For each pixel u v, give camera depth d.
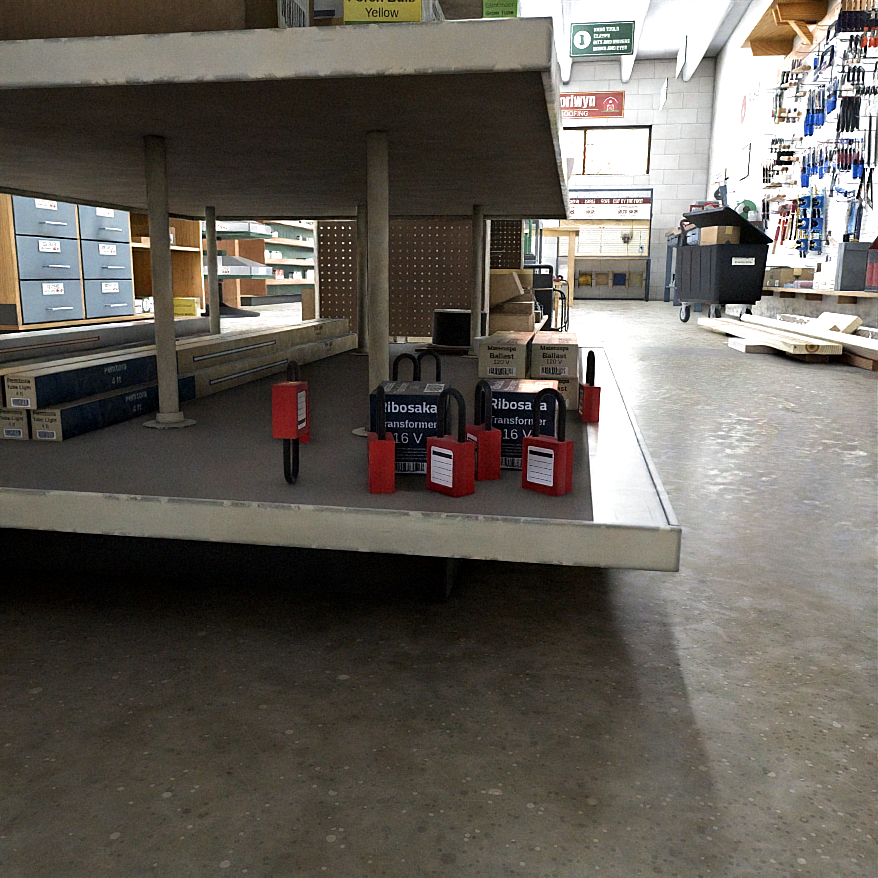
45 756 0.564
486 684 0.668
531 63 0.558
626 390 2.411
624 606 0.828
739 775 0.548
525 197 1.592
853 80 4.832
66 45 0.612
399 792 0.527
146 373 1.084
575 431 0.960
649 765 0.559
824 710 0.631
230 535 0.644
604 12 9.296
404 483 0.713
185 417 1.033
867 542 1.035
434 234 2.753
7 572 0.909
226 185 1.418
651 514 0.623
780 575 0.918
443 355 1.865
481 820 0.501
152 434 0.922
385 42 0.572
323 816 0.503
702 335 4.743
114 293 4.139
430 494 0.678
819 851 0.476
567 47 9.715
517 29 0.556
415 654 0.720
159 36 0.599
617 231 11.412
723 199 8.806
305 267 10.141
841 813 0.510
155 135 0.911
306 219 2.132
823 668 0.700
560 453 0.667
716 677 0.682
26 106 0.758
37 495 0.668
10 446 0.853
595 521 0.597
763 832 0.492
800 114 6.259
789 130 6.833
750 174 8.575
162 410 0.972
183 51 0.598
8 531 0.913
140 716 0.615
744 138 8.971
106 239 4.049
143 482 0.710
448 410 0.763
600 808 0.513
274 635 0.755
